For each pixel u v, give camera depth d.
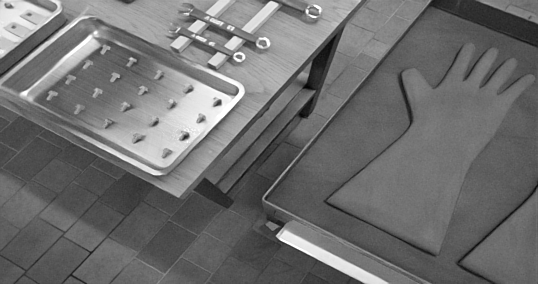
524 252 0.441
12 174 1.343
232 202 1.277
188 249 1.255
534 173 0.478
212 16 0.607
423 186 0.468
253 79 0.591
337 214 0.459
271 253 1.253
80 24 0.587
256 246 1.260
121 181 1.334
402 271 0.401
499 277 0.430
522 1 1.619
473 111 0.500
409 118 0.504
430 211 0.453
